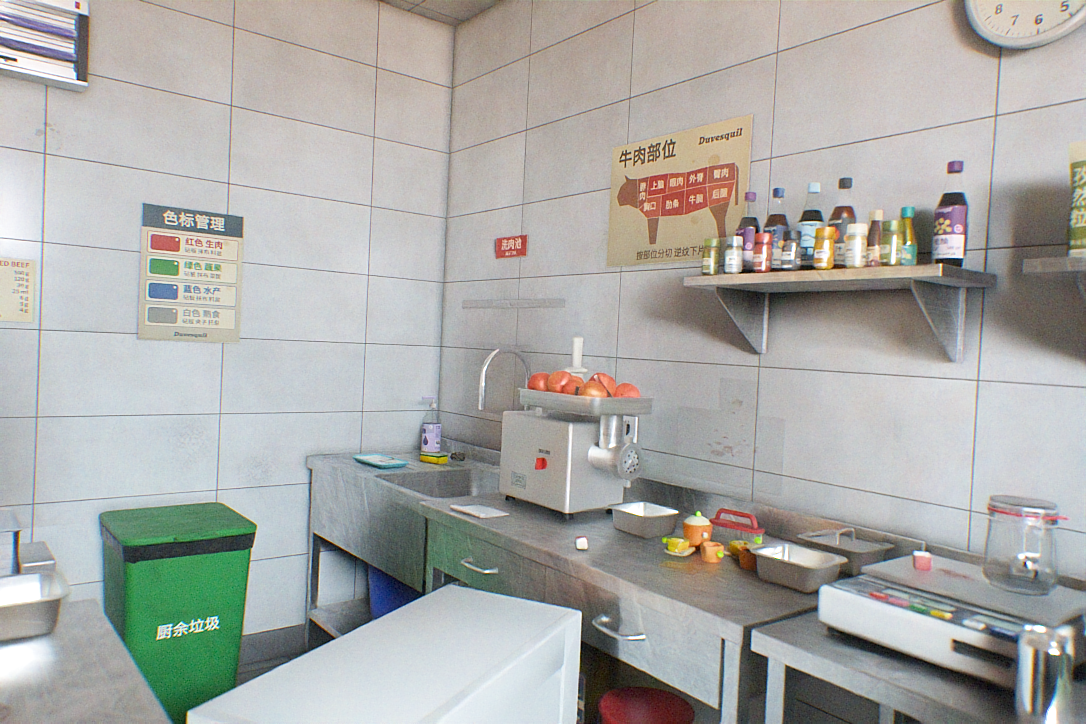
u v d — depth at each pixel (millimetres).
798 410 2193
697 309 2487
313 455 3335
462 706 1306
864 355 2045
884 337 2004
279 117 3211
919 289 1740
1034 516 1401
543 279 3112
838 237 1980
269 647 3290
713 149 2447
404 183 3565
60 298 2780
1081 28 1687
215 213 3073
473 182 3528
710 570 1843
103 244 2852
